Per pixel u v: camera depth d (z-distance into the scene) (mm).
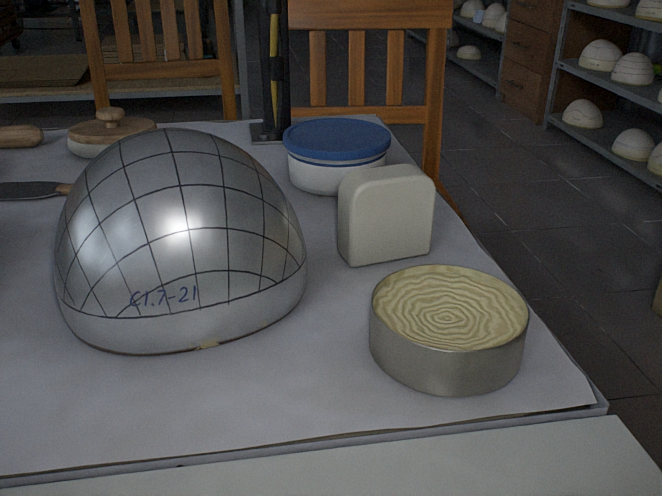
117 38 1667
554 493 308
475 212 2322
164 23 1683
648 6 2373
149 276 377
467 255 522
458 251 528
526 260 2003
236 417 354
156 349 398
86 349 409
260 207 405
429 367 360
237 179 400
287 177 674
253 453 335
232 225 390
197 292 387
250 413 357
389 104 1378
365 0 1297
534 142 3028
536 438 341
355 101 1371
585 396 370
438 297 419
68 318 408
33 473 320
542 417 358
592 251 2057
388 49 1338
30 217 585
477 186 2542
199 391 373
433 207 499
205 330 400
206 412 358
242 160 415
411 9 1308
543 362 398
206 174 390
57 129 823
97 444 336
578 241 2119
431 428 348
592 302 1789
